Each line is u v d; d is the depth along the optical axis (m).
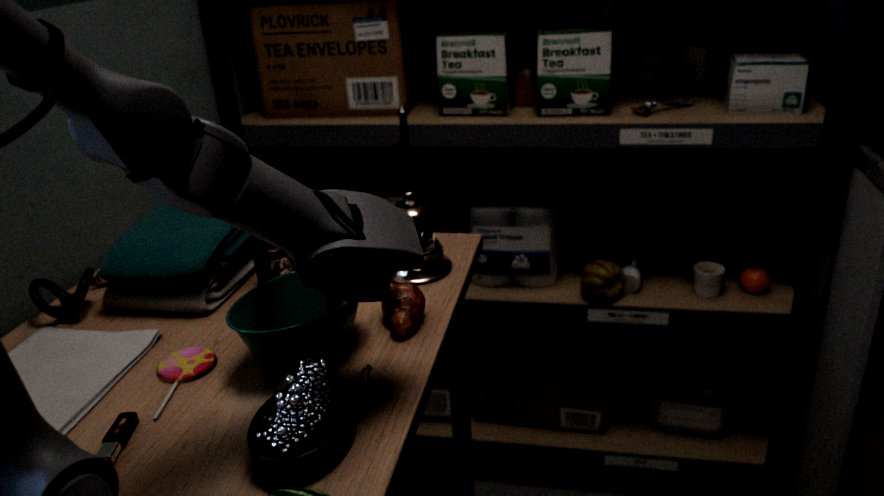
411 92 1.564
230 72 1.481
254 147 1.711
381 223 0.720
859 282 1.311
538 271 1.614
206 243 0.986
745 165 1.769
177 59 1.387
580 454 1.735
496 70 1.435
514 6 1.713
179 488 0.688
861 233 1.309
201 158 0.590
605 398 1.719
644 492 1.794
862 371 1.318
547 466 1.898
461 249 1.140
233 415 0.786
